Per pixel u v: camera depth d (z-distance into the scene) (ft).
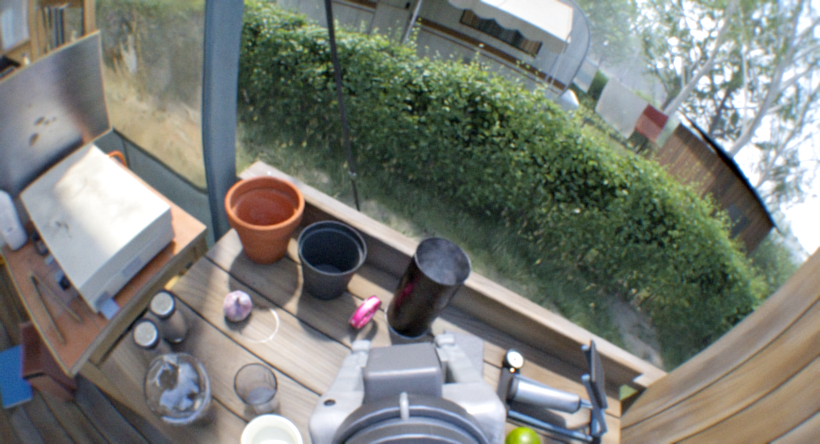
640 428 2.016
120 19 10.623
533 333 2.273
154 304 1.364
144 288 2.154
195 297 1.814
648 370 2.361
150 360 1.324
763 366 1.104
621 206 8.086
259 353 1.740
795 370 0.804
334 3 15.527
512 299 2.469
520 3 10.264
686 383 1.791
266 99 10.327
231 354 1.672
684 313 9.415
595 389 1.472
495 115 8.439
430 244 1.917
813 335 0.745
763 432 0.841
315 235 2.091
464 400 0.427
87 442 2.335
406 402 0.361
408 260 2.279
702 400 1.534
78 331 1.628
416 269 1.731
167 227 2.331
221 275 1.987
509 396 1.904
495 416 0.397
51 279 1.723
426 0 14.018
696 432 1.421
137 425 2.904
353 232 2.109
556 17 10.179
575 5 11.495
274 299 2.012
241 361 1.667
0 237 1.519
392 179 10.813
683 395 1.756
